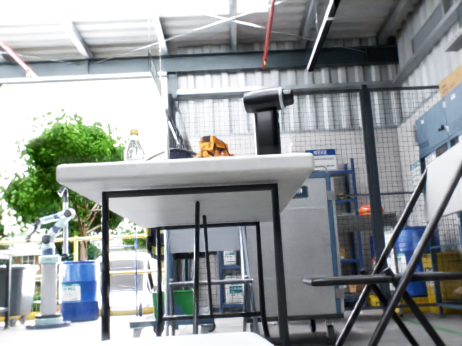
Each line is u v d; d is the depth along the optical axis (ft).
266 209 6.477
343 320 16.643
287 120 25.797
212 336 3.076
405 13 24.221
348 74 26.260
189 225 7.625
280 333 4.255
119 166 4.138
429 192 5.574
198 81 26.161
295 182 4.650
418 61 22.934
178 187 4.607
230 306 22.125
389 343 11.037
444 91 15.877
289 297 11.141
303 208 11.491
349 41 26.594
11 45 25.455
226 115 25.717
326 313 11.082
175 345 2.745
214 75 26.223
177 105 25.411
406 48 24.731
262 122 4.593
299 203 11.522
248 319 11.003
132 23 23.879
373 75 26.189
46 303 19.604
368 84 25.615
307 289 11.174
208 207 6.023
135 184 4.361
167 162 4.148
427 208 5.564
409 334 5.449
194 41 26.198
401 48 25.553
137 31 24.669
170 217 6.813
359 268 23.896
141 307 22.705
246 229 11.410
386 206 24.437
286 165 4.145
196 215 5.311
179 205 5.740
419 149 16.936
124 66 26.024
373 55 26.183
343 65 26.118
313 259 11.294
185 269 15.420
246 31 25.419
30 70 23.899
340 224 17.223
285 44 26.533
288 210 11.482
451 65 20.125
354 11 23.907
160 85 22.981
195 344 2.745
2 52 24.196
